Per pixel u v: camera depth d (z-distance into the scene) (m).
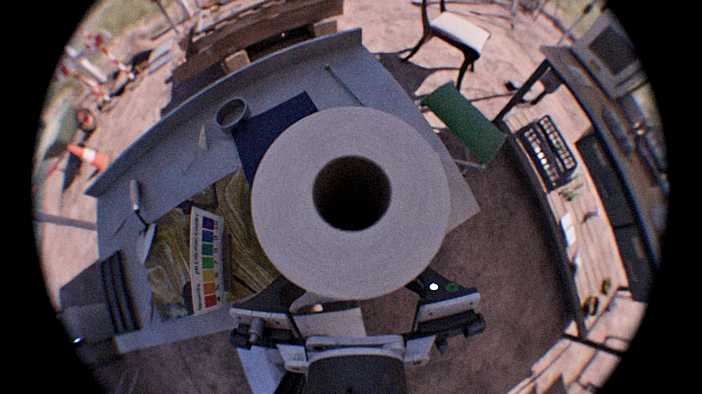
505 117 1.105
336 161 0.122
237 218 0.340
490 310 0.958
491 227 1.102
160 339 0.260
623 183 0.398
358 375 0.073
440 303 0.113
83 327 0.525
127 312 0.256
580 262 0.777
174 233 0.329
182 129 0.399
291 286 0.160
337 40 0.426
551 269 0.998
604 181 0.480
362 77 0.425
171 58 1.653
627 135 0.388
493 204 1.141
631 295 0.371
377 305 0.999
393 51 1.495
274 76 0.431
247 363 0.504
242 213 0.342
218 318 0.289
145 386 0.703
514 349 0.856
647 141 0.362
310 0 1.115
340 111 0.129
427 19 0.989
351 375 0.073
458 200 0.350
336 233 0.108
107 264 0.288
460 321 0.108
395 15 1.699
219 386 0.798
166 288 0.295
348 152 0.121
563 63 0.498
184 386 0.761
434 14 1.756
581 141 0.557
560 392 0.670
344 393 0.064
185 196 0.352
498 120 1.055
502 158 1.230
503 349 0.867
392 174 0.117
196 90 1.429
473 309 0.115
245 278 0.312
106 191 0.356
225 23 0.971
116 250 0.296
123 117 1.427
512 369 0.807
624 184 0.395
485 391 0.778
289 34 1.513
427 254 0.105
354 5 1.762
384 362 0.082
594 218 0.883
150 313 0.273
